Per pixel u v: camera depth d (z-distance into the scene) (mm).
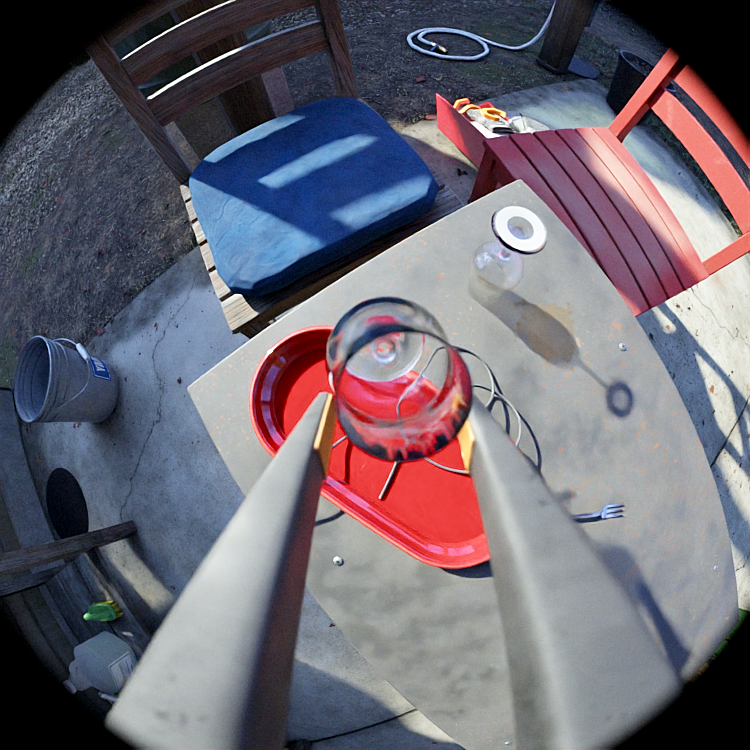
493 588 289
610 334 324
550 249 344
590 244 492
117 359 980
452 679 270
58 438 949
